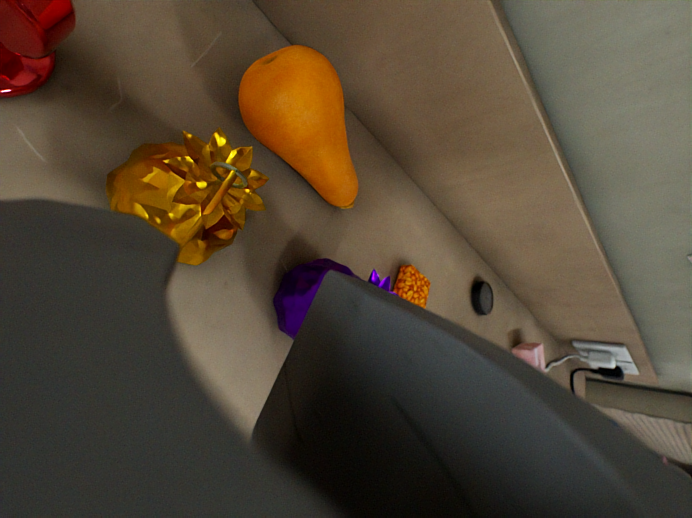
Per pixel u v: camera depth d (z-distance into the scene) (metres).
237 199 0.148
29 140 0.153
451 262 0.416
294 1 0.234
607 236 0.389
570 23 0.216
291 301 0.215
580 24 0.215
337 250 0.282
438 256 0.396
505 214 0.374
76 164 0.164
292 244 0.251
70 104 0.165
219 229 0.165
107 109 0.175
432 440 0.052
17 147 0.150
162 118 0.194
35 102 0.156
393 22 0.227
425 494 0.050
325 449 0.068
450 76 0.249
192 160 0.133
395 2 0.216
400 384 0.058
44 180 0.156
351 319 0.069
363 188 0.312
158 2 0.198
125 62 0.183
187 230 0.155
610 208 0.348
